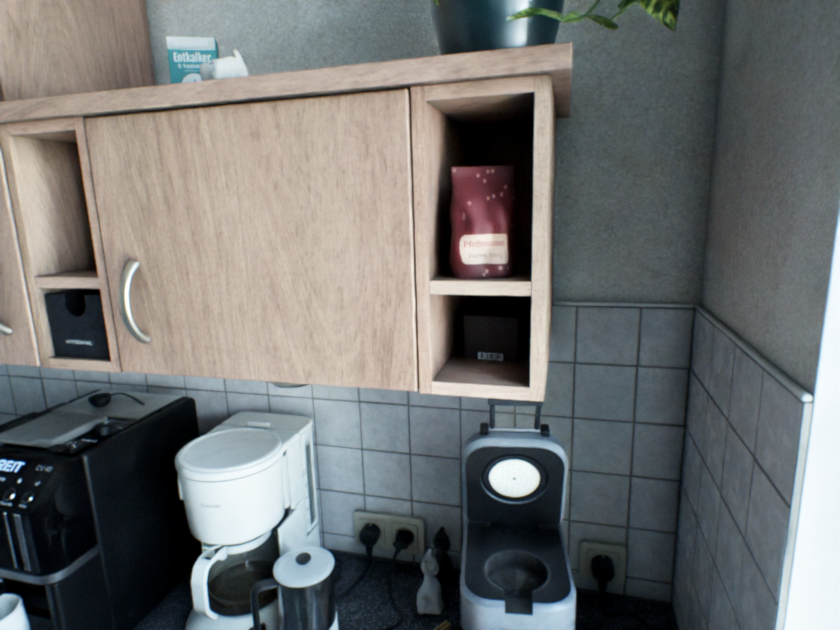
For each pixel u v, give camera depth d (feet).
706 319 2.616
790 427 1.622
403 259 2.072
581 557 3.276
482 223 2.032
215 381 3.773
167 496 3.350
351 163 2.047
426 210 2.018
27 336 2.681
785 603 1.670
